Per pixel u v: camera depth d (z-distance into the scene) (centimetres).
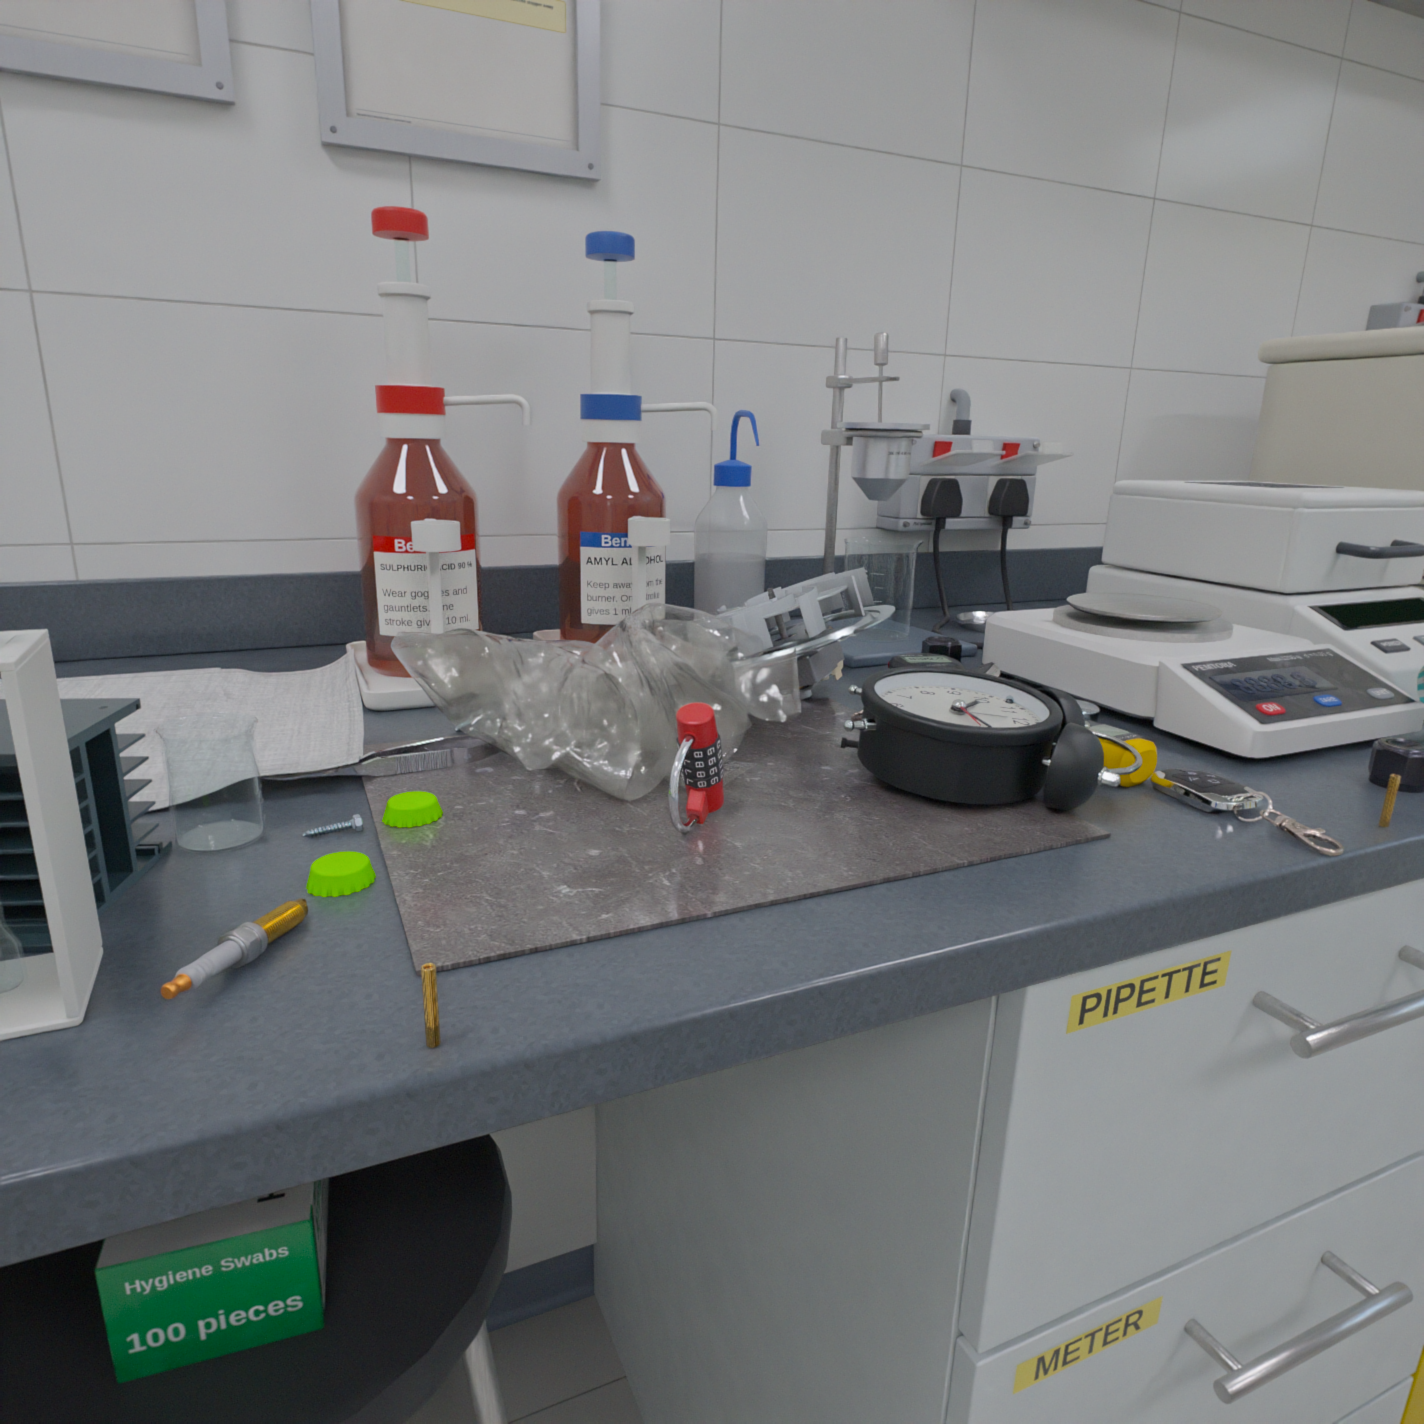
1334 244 132.9
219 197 78.9
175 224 78.2
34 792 30.4
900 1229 55.0
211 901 41.6
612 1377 115.0
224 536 85.6
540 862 45.5
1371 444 103.3
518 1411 110.8
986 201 108.6
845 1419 63.6
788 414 105.4
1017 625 80.5
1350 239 134.0
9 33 70.6
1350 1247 64.2
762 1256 73.7
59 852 32.2
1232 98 119.0
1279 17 118.7
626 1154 105.8
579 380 95.0
